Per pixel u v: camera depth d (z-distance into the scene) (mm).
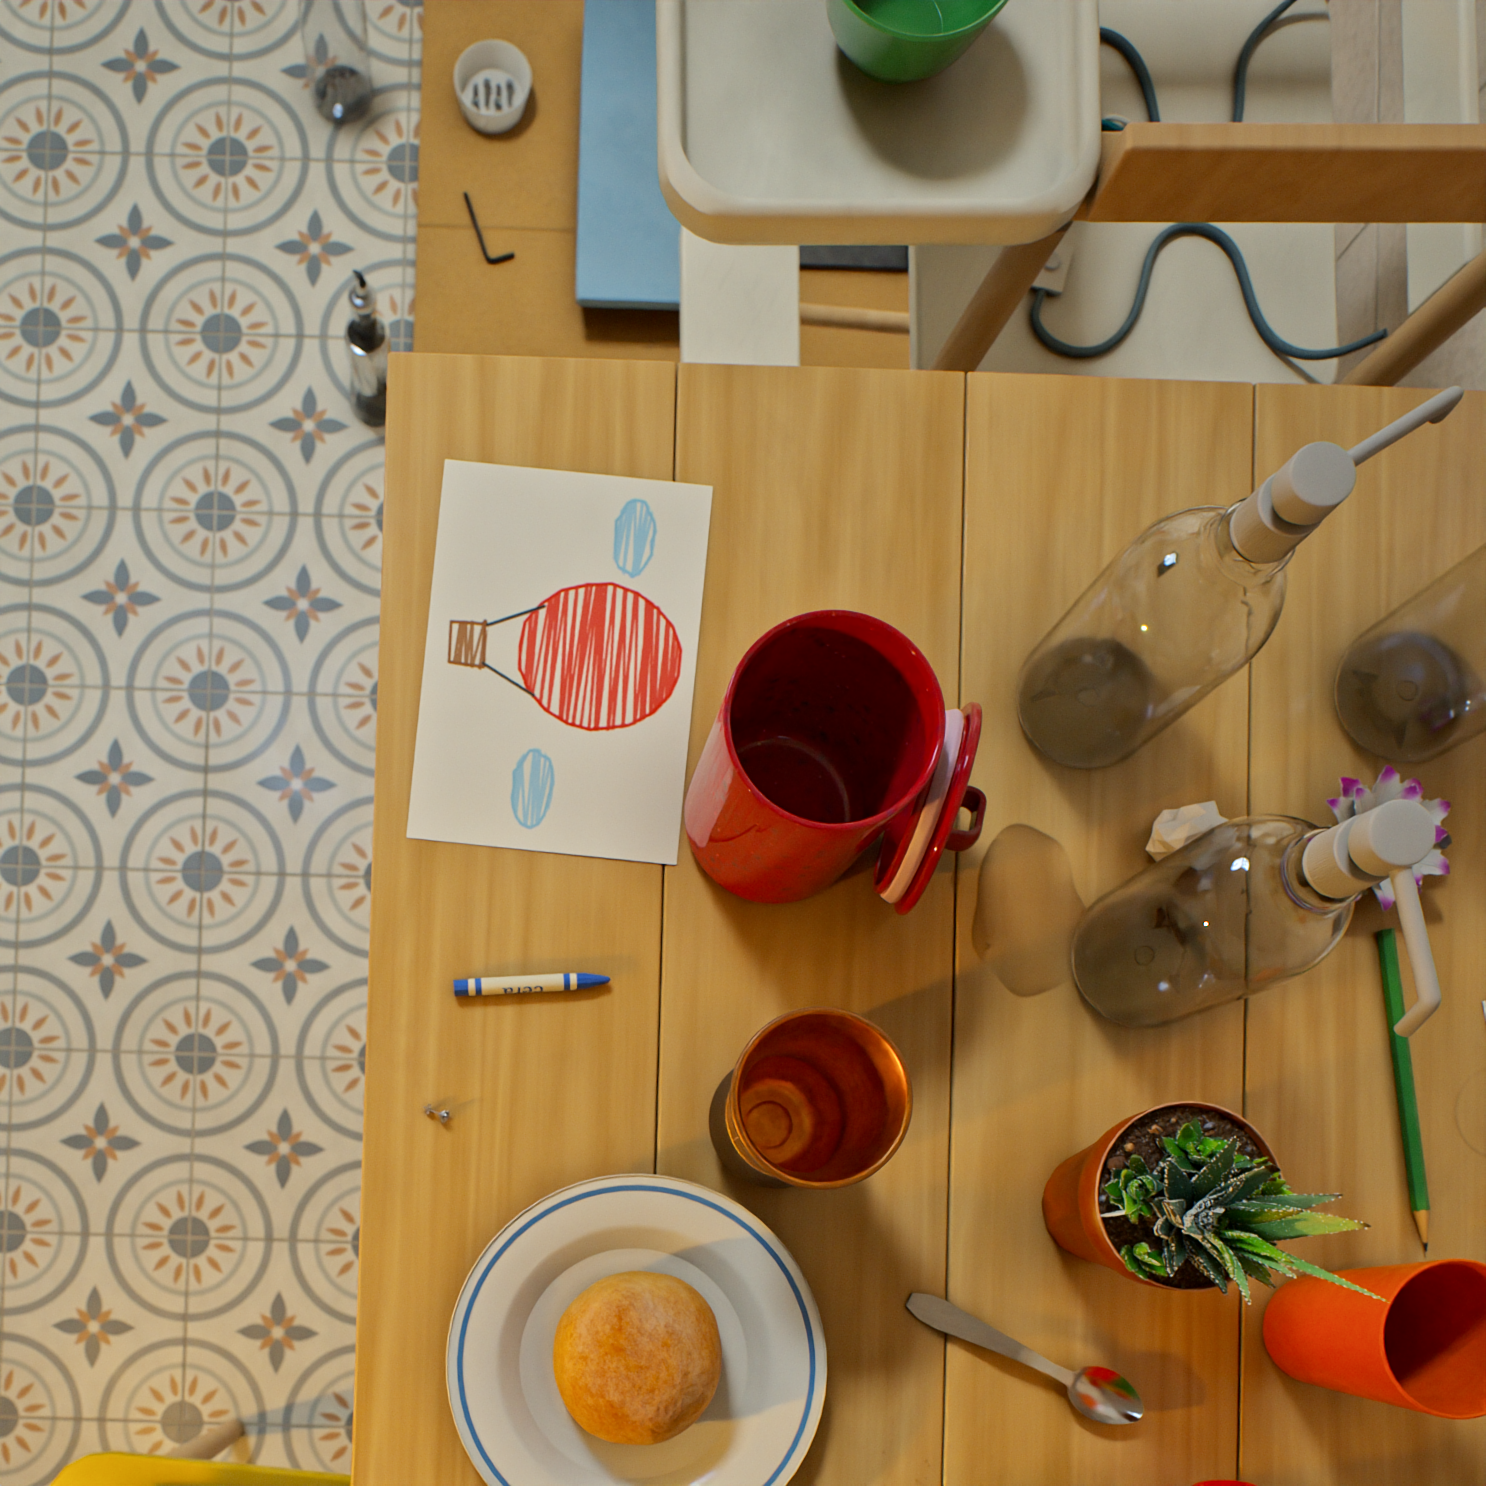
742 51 602
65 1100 1346
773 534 600
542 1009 595
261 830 1352
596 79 1342
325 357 1364
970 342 713
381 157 1368
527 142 1362
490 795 596
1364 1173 593
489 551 599
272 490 1360
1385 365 743
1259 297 796
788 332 1018
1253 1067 594
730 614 599
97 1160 1344
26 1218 1343
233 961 1349
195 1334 1340
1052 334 795
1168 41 799
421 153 1361
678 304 1312
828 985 595
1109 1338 591
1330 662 599
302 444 1361
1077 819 597
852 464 600
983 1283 592
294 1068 1347
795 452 601
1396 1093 594
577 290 1320
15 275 1365
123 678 1356
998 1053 594
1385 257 949
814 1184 496
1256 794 597
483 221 1360
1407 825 422
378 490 1360
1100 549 600
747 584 599
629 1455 586
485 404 601
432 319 1357
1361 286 975
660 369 601
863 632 495
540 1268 580
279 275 1365
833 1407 591
